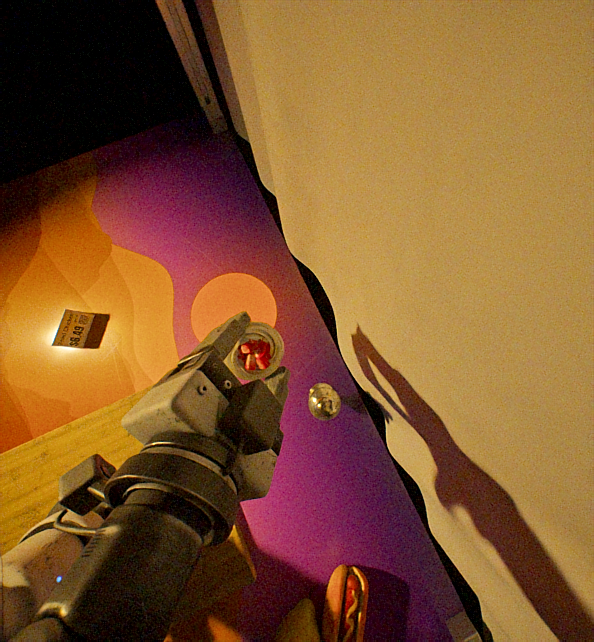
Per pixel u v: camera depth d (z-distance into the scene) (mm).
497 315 90
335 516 432
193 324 492
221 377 168
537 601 162
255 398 157
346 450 451
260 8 159
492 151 76
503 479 151
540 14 56
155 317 494
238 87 348
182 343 485
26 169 1359
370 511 434
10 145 1386
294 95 187
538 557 157
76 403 465
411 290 147
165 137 568
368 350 280
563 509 110
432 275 122
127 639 90
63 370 476
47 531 318
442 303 120
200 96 521
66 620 82
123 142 566
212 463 131
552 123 59
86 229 528
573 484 93
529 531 161
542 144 62
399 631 403
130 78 1468
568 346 70
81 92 1450
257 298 501
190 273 510
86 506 162
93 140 1392
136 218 532
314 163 229
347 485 441
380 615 407
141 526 105
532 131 64
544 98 59
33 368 476
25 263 514
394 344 198
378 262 190
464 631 381
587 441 78
